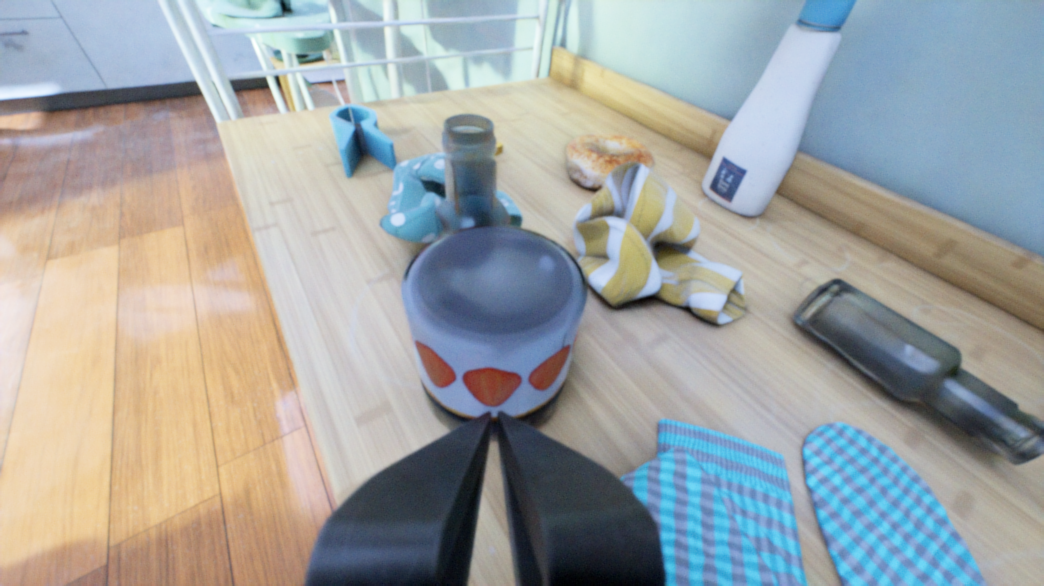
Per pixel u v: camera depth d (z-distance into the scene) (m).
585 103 0.589
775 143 0.343
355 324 0.260
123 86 2.242
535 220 0.361
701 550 0.168
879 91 0.347
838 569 0.178
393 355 0.245
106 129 2.089
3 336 1.157
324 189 0.371
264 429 1.021
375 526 0.062
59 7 1.952
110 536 0.835
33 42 1.973
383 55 1.350
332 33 0.906
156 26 2.173
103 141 1.998
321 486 0.935
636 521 0.065
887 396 0.251
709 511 0.176
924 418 0.242
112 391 1.063
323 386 0.226
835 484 0.203
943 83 0.314
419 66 1.137
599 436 0.217
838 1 0.281
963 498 0.208
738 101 0.448
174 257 1.444
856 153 0.376
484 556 0.174
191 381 1.101
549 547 0.062
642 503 0.069
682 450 0.193
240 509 0.889
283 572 0.814
